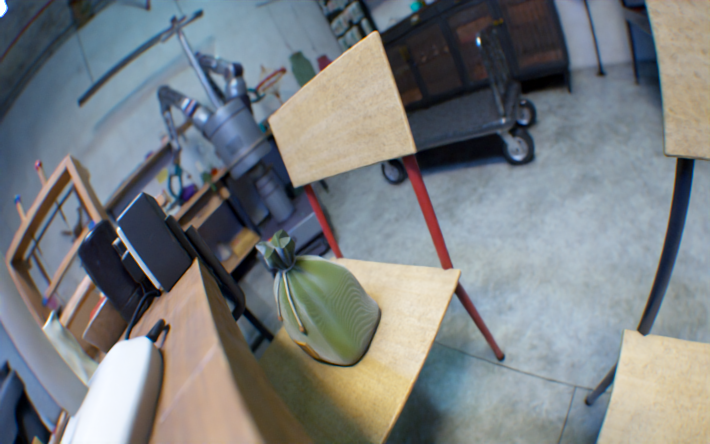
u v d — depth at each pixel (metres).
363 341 0.411
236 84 1.453
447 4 1.765
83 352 0.164
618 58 1.442
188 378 0.080
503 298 0.836
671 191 0.576
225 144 1.461
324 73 0.401
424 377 0.786
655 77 1.032
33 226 0.278
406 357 0.373
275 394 0.100
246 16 2.493
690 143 0.083
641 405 0.133
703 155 0.075
